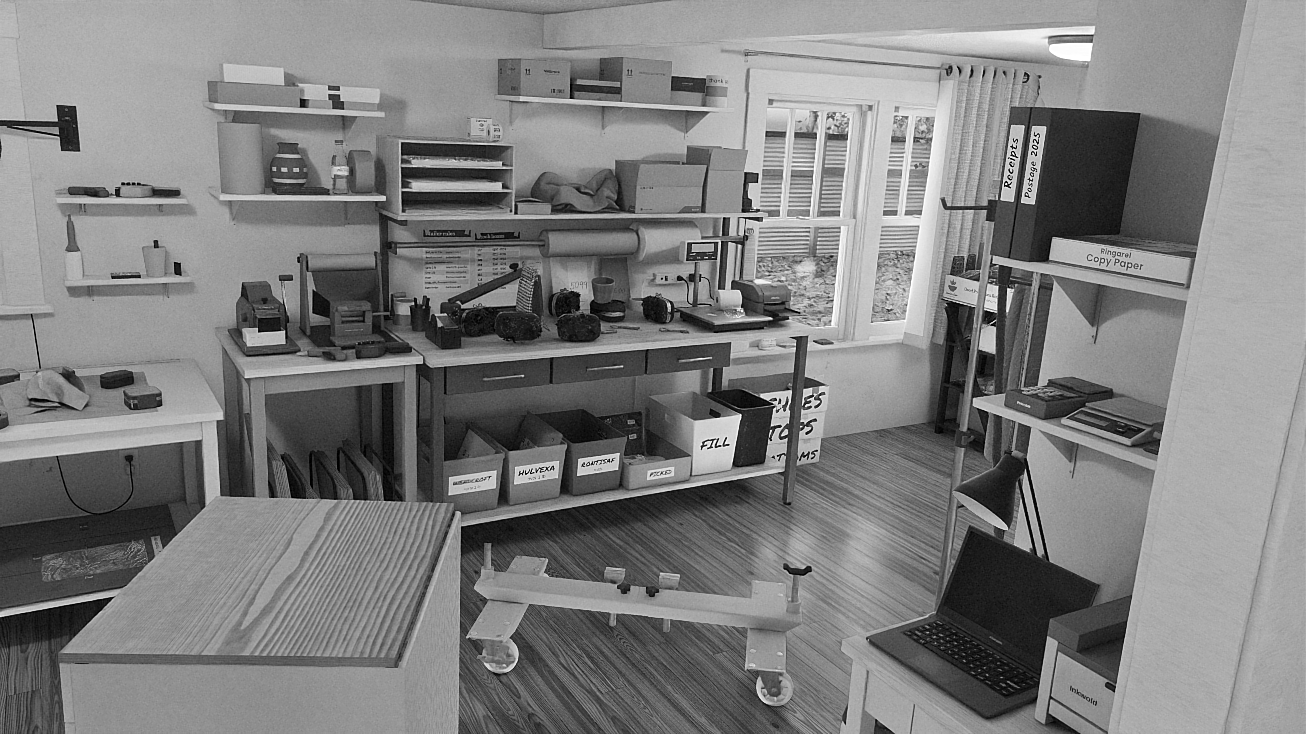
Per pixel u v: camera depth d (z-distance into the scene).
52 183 3.640
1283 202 1.083
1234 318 1.136
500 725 3.025
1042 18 2.227
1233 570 1.161
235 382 4.047
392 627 2.026
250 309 3.656
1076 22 2.193
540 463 4.197
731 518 4.645
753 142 5.107
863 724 2.146
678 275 5.047
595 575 4.011
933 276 5.745
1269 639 1.161
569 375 4.050
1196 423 1.184
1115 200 2.069
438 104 4.268
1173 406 1.211
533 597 3.434
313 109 3.738
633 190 4.499
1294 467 1.100
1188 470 1.197
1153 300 2.054
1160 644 1.247
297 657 1.909
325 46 3.988
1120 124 2.019
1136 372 2.099
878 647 2.105
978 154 5.740
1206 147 1.938
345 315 4.282
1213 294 1.154
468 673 3.287
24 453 3.128
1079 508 2.245
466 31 4.255
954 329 5.799
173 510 4.003
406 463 3.831
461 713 3.074
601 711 3.121
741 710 3.166
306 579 2.204
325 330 3.991
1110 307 2.138
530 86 4.188
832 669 3.429
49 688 3.106
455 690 2.715
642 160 4.697
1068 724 1.826
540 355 3.924
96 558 3.558
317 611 2.072
